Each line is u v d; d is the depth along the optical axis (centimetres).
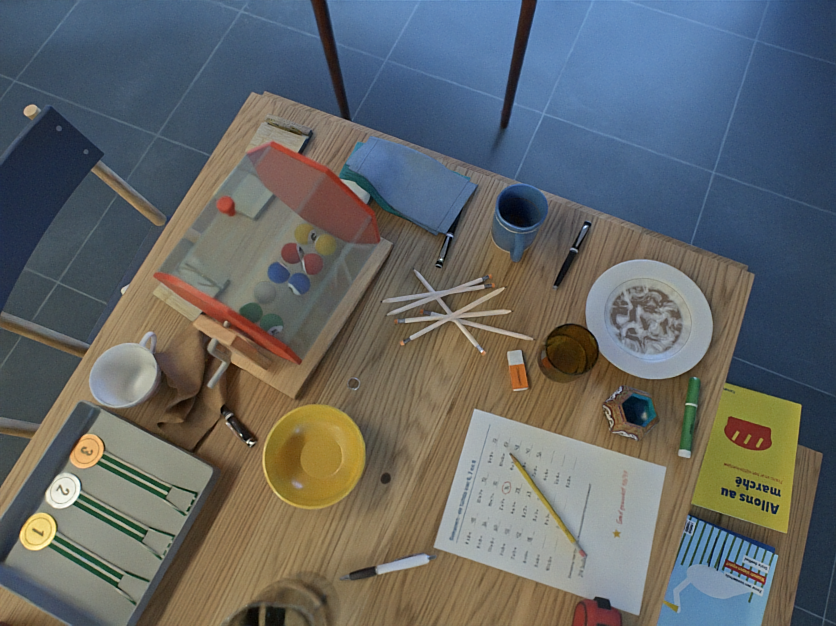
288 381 81.0
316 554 75.3
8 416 157.3
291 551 75.5
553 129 182.7
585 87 187.6
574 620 70.5
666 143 180.3
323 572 74.6
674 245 88.1
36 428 104.8
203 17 200.0
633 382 81.6
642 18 196.1
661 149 179.7
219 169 93.9
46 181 95.3
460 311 82.3
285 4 201.1
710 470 105.4
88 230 174.8
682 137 180.9
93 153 100.7
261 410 81.4
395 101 187.2
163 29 198.7
